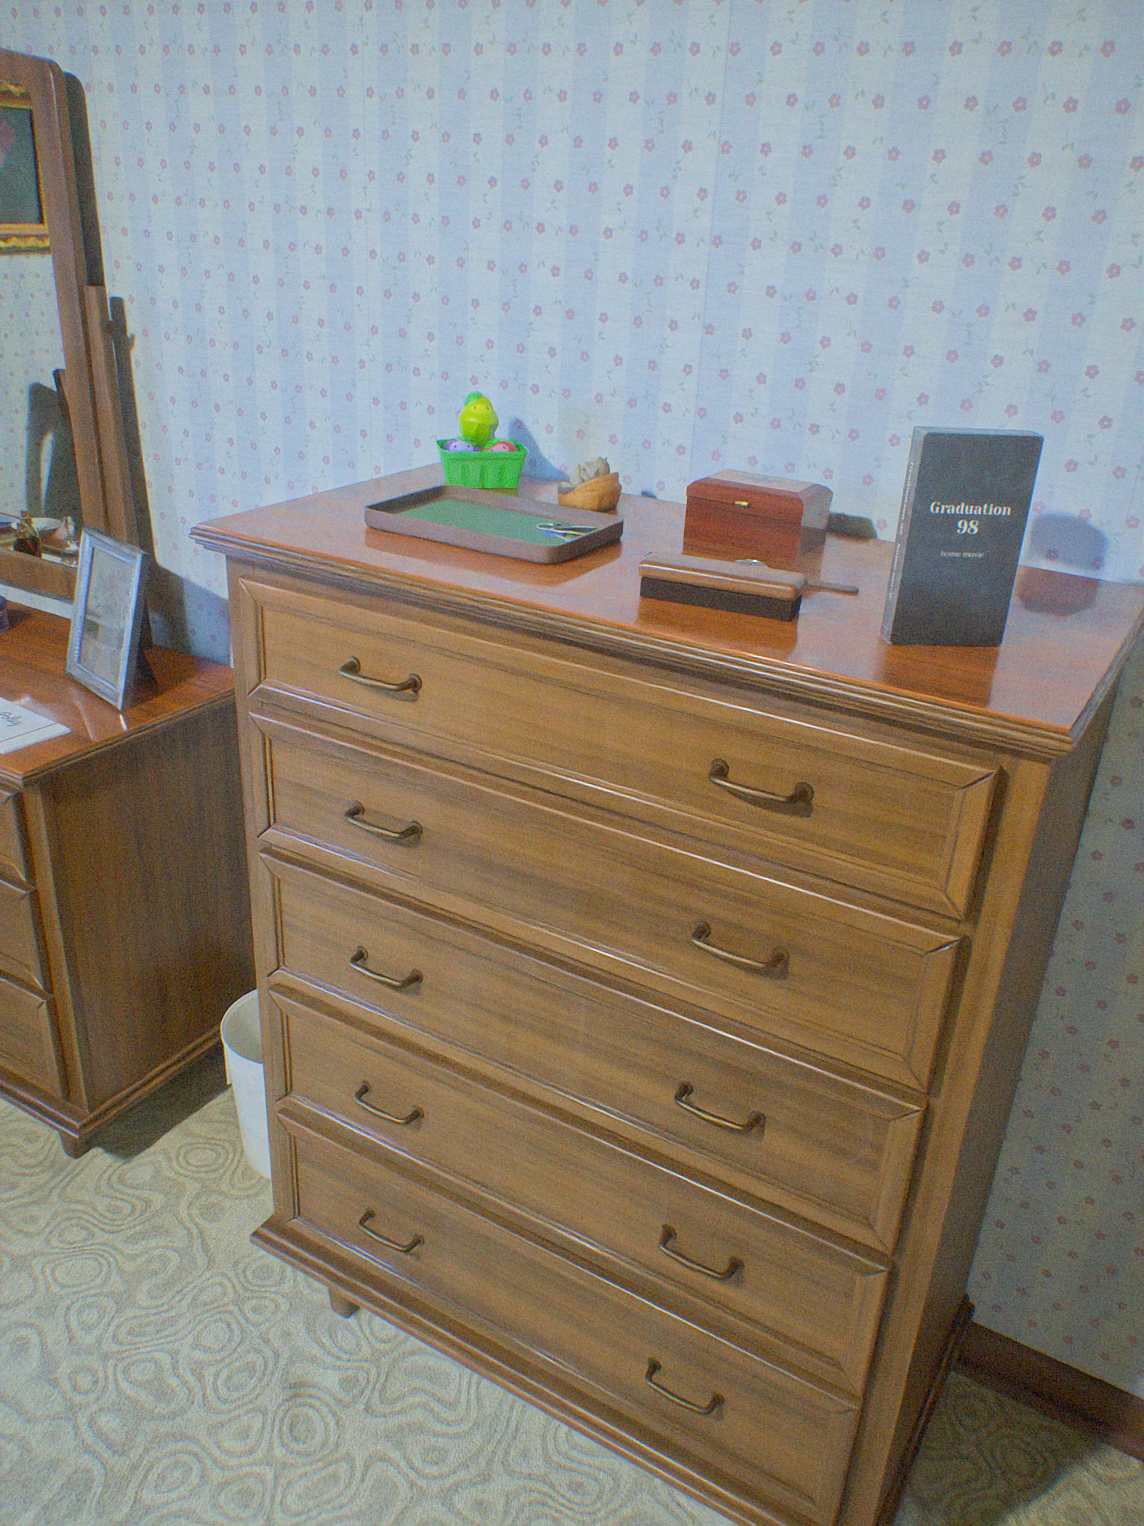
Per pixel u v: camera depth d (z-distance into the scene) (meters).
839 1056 1.195
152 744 1.945
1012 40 1.250
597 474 1.519
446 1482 1.658
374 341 1.778
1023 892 1.077
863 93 1.337
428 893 1.410
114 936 1.981
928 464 1.052
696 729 1.157
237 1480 1.646
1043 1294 1.753
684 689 1.147
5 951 1.962
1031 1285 1.759
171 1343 1.831
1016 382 1.358
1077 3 1.211
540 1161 1.480
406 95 1.618
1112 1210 1.651
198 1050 2.212
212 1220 2.048
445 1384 1.792
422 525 1.356
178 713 1.955
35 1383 1.761
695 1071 1.304
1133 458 1.325
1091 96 1.232
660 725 1.176
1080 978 1.560
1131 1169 1.615
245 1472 1.656
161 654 2.171
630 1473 1.682
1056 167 1.268
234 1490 1.633
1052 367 1.335
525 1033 1.417
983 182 1.307
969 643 1.126
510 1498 1.642
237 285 1.872
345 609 1.325
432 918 1.426
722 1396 1.457
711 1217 1.366
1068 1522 1.650
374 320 1.766
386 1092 1.586
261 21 1.692
